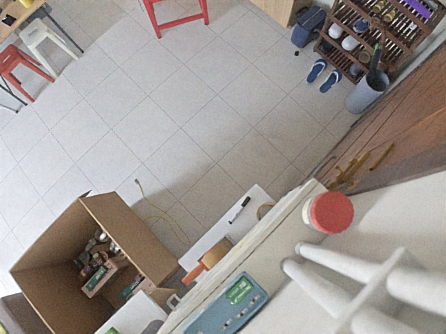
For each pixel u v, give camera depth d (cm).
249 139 220.6
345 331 18.5
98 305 179.0
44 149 219.6
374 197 45.4
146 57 236.1
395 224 31.3
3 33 160.3
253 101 227.2
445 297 12.7
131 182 213.9
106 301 191.4
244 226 117.2
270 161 217.0
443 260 19.0
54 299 145.8
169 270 145.9
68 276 177.0
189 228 206.8
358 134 140.3
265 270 49.2
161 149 219.2
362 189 51.9
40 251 144.1
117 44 239.3
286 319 35.0
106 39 240.6
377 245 31.1
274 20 243.6
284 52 236.6
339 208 43.0
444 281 13.6
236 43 238.4
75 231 163.8
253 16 244.5
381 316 16.6
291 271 41.0
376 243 31.7
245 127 222.6
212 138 220.9
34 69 207.4
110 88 230.3
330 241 46.7
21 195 211.6
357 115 224.7
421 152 39.1
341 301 22.0
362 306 18.9
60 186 213.2
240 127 222.6
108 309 184.9
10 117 226.0
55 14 248.5
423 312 16.5
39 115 225.9
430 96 64.9
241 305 47.6
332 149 207.6
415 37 163.1
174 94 228.7
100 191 212.4
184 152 218.6
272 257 49.7
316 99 227.5
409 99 88.8
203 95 228.4
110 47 238.7
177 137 221.1
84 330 145.5
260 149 218.9
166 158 217.7
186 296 68.8
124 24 243.8
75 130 222.8
